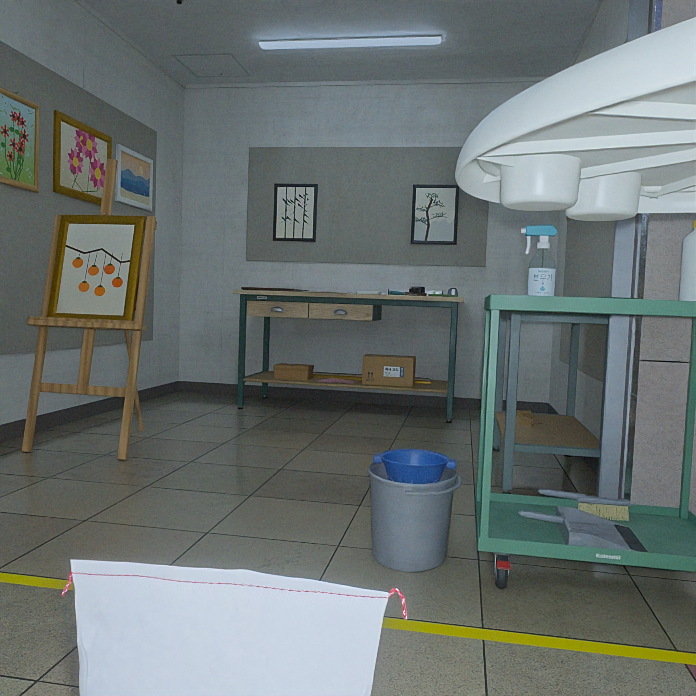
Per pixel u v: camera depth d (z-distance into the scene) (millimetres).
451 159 4985
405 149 5039
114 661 597
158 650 590
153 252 4902
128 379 3141
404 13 3879
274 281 5283
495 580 1831
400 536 1896
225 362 5390
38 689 1274
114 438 3563
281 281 5273
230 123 5273
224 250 5339
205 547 2039
